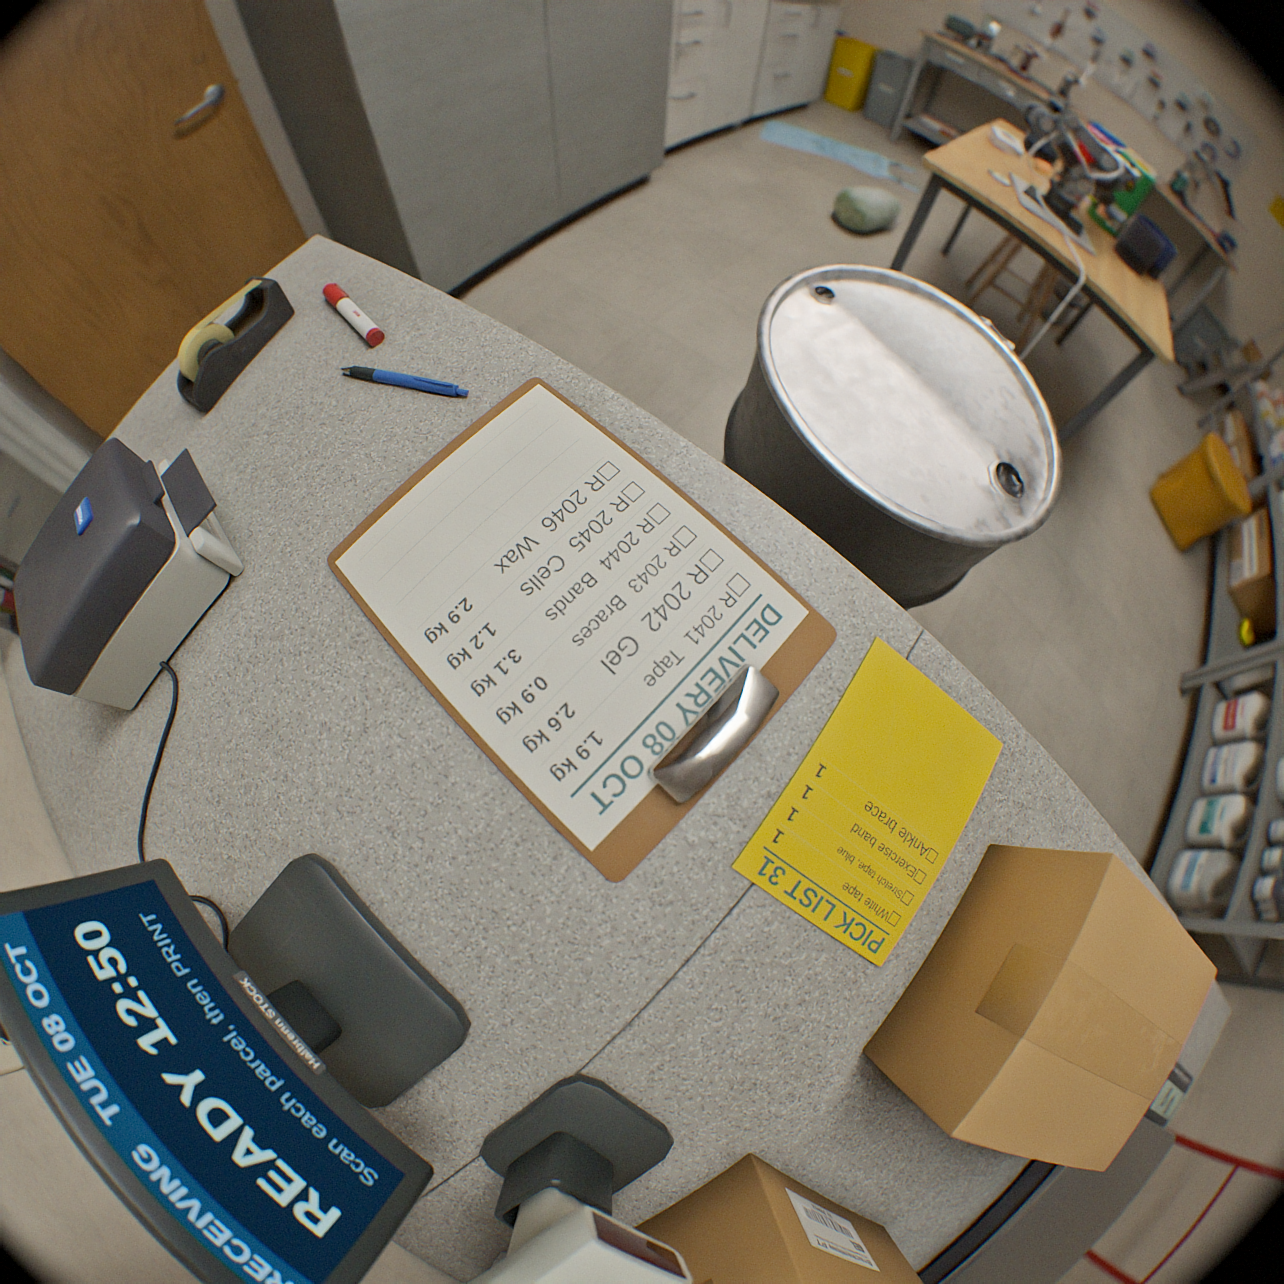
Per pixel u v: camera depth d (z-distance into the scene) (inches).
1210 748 38.90
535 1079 11.19
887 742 13.41
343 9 16.88
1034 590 50.41
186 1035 5.82
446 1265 8.77
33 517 54.11
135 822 12.53
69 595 9.34
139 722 13.39
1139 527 53.39
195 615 13.87
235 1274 2.15
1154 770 44.66
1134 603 50.31
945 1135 10.10
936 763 13.25
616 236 63.48
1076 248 27.17
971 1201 8.92
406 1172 6.68
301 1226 3.99
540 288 60.35
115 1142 2.73
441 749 13.43
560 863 12.75
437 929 12.24
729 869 12.71
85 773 12.82
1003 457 22.06
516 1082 11.14
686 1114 10.89
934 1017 9.80
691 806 12.98
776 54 57.74
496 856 12.77
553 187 53.51
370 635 14.17
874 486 21.33
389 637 14.02
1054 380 59.54
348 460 15.63
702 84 56.75
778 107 73.30
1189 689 45.83
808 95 74.76
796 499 24.99
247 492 15.43
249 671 13.88
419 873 12.61
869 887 12.45
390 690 13.80
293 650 14.05
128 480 10.37
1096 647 48.75
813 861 12.66
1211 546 53.52
